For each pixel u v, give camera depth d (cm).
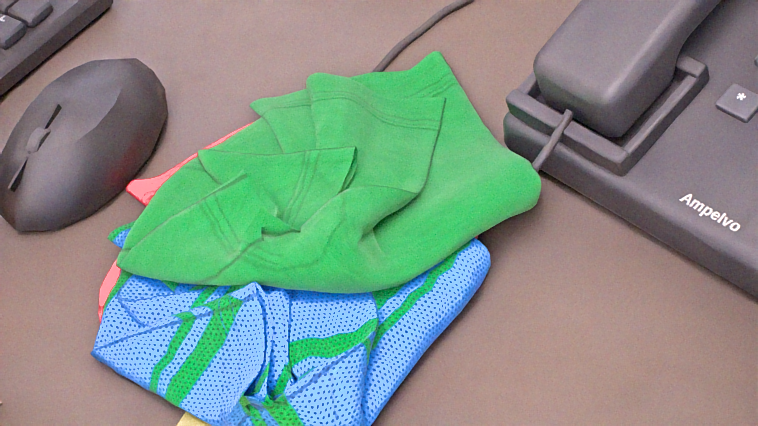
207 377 58.5
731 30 65.2
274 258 58.7
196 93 73.3
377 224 62.0
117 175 68.1
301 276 58.4
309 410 56.0
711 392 57.9
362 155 64.7
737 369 58.5
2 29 74.6
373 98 69.8
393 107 69.8
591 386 58.7
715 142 62.4
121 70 69.9
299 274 58.4
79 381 61.6
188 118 72.1
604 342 60.1
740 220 60.2
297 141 66.3
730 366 58.7
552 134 63.6
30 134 67.2
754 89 63.2
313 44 74.9
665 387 58.3
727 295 61.1
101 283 65.2
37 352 62.9
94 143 67.2
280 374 57.3
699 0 62.1
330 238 58.3
